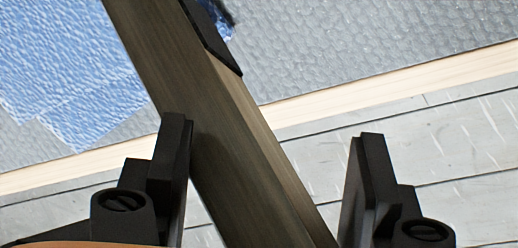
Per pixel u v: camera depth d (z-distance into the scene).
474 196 1.664
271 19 0.429
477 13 0.389
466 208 1.687
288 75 0.444
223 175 0.243
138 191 0.208
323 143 1.726
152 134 0.505
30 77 0.475
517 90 1.510
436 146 1.634
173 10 0.266
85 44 0.448
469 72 0.408
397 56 0.416
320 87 0.441
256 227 0.234
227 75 0.262
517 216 1.654
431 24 0.400
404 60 0.415
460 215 1.701
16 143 0.547
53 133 0.504
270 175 0.237
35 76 0.474
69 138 0.502
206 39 0.261
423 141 1.638
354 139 0.242
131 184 0.223
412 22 0.403
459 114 1.578
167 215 0.211
